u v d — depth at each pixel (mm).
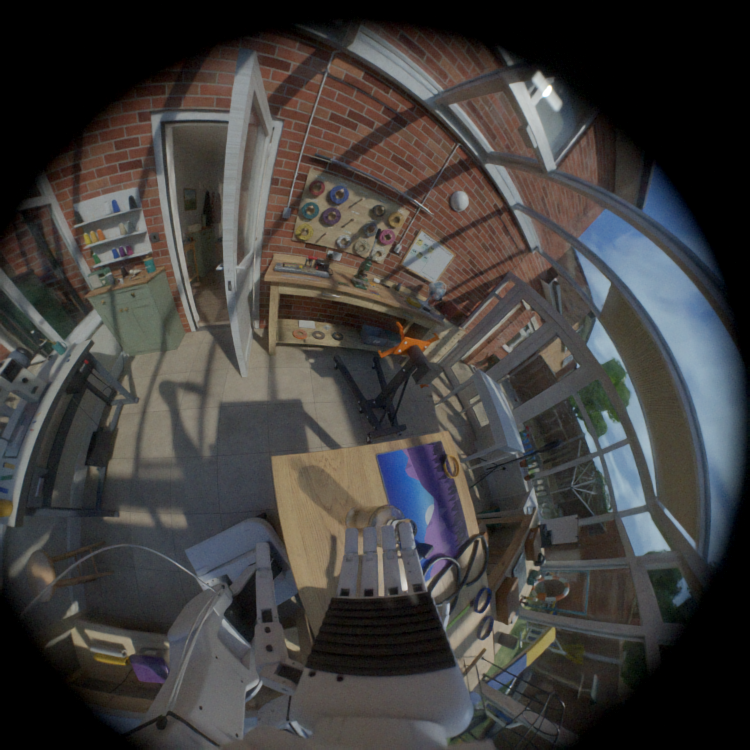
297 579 303
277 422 1377
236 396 1325
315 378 1737
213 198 1074
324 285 1087
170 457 861
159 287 674
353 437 1584
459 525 538
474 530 554
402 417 1936
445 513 543
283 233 898
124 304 491
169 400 1017
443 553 459
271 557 587
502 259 1193
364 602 74
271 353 1639
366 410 1596
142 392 892
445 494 584
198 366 1272
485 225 840
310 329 1786
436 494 569
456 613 337
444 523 521
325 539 382
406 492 531
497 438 1277
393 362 2387
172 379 1096
